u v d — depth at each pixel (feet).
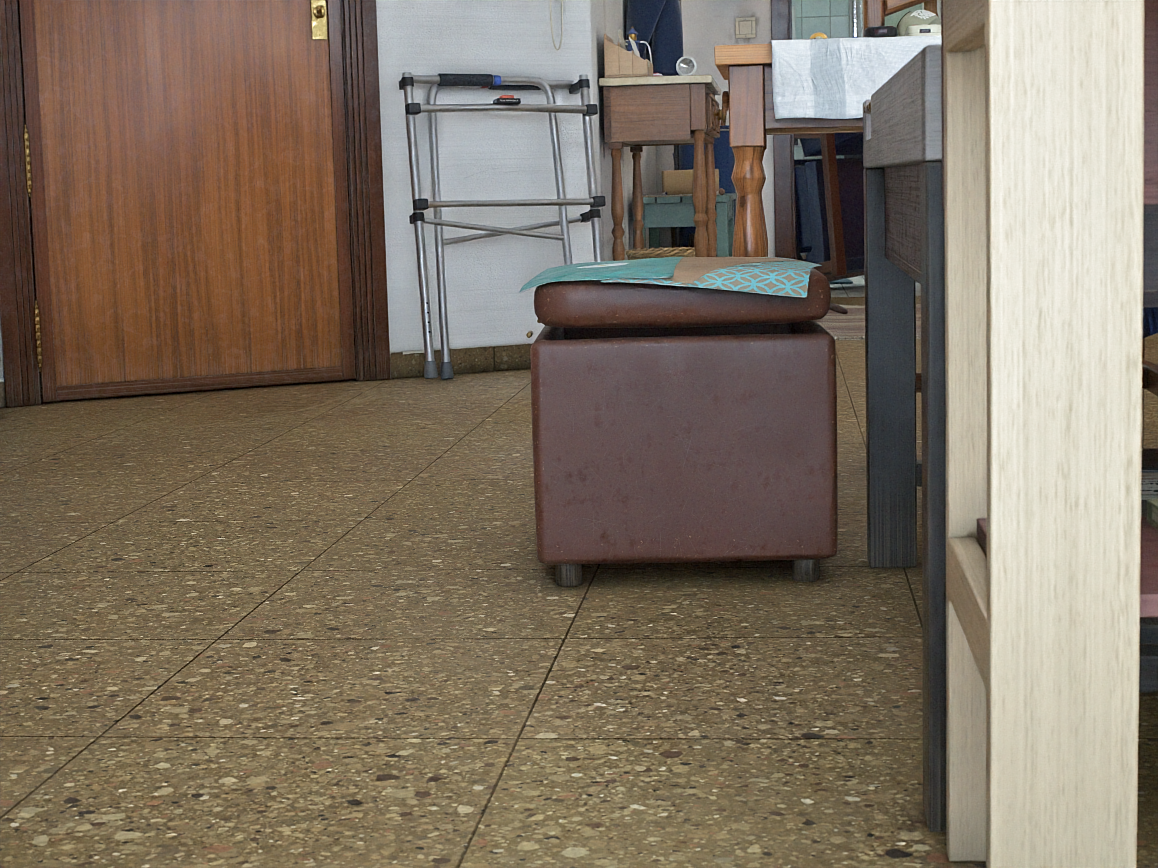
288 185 16.731
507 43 17.468
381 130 17.038
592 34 17.924
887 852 4.851
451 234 17.424
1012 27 3.574
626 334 9.301
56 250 15.934
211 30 16.302
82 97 15.897
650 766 5.628
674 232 26.187
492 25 17.388
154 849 5.027
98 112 15.966
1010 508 3.689
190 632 7.516
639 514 8.046
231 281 16.600
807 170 28.197
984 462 4.632
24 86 15.672
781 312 7.928
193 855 4.974
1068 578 3.695
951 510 4.655
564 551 8.079
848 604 7.679
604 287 7.944
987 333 3.698
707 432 7.991
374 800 5.386
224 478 11.554
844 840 4.950
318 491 10.952
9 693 6.657
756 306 7.920
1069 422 3.657
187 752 5.897
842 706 6.205
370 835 5.094
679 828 5.080
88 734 6.123
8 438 13.790
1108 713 3.721
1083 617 3.702
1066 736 3.735
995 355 3.655
